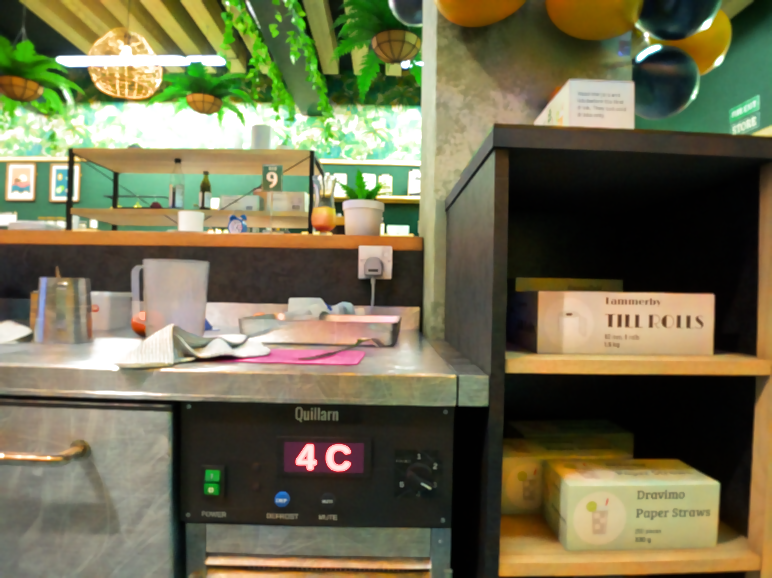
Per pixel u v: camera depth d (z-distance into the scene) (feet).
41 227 4.348
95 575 1.924
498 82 3.490
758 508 2.008
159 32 12.504
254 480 1.982
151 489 1.927
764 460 1.990
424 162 4.397
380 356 2.434
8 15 12.787
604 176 2.354
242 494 1.981
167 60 13.187
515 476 2.399
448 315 3.282
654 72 3.639
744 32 10.902
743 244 2.232
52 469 1.921
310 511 1.985
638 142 1.932
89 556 1.924
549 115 2.787
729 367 1.972
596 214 3.455
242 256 4.234
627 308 2.134
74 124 16.155
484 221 2.130
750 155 1.939
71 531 1.923
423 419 1.991
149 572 1.927
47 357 2.116
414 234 16.318
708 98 12.273
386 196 15.467
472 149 3.488
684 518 2.056
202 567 2.012
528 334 2.265
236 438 1.981
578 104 2.460
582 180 2.452
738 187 2.268
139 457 1.926
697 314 2.139
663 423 2.868
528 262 3.448
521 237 3.447
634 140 1.932
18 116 16.127
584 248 3.454
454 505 2.816
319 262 4.244
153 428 1.927
